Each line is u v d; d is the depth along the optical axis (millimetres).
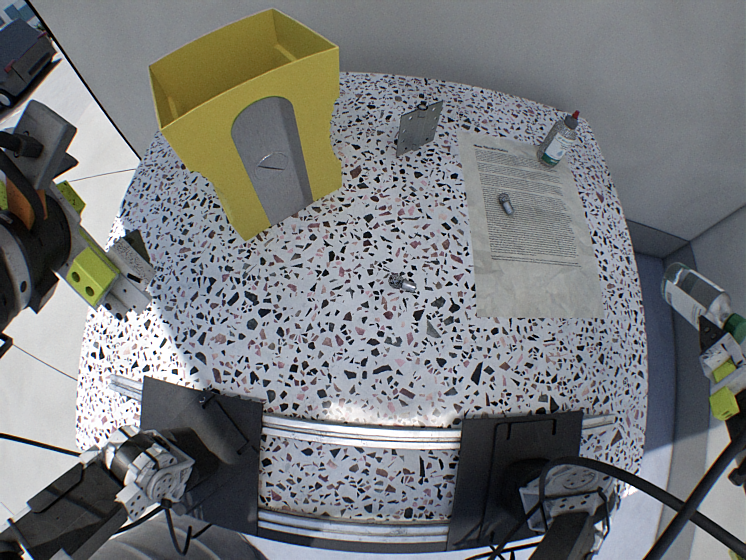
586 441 423
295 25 325
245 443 388
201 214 555
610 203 587
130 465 214
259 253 529
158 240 538
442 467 422
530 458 380
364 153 601
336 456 427
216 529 942
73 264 130
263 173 406
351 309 500
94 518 141
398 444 407
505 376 467
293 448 429
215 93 433
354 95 663
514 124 649
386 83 681
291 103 331
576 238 551
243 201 439
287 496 403
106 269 154
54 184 130
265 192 452
